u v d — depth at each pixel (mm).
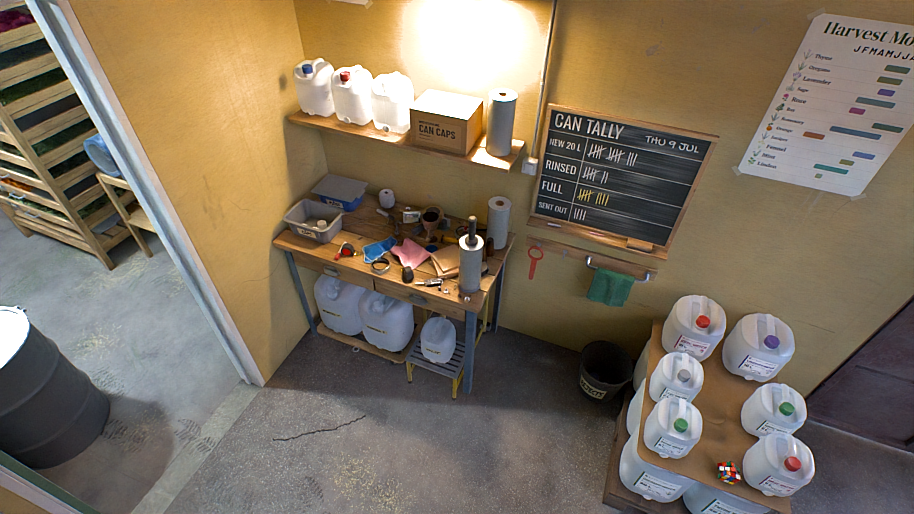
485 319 2837
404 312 2491
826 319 2045
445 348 2383
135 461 2334
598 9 1605
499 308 2818
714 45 1540
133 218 3160
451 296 2098
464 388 2618
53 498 1699
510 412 2566
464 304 2066
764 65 1521
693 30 1535
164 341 2866
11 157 2720
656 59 1636
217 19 1714
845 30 1379
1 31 2476
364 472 2320
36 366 2050
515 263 2574
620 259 2267
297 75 2050
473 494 2253
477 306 2058
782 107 1578
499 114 1822
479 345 2885
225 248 2080
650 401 2043
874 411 2351
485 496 2247
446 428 2493
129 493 2223
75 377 2298
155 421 2491
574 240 2309
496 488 2274
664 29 1566
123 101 1476
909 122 1463
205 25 1674
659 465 1840
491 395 2639
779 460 1671
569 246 2329
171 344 2851
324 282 2579
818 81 1489
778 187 1758
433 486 2277
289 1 2025
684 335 2072
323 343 2877
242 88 1917
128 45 1441
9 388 1953
